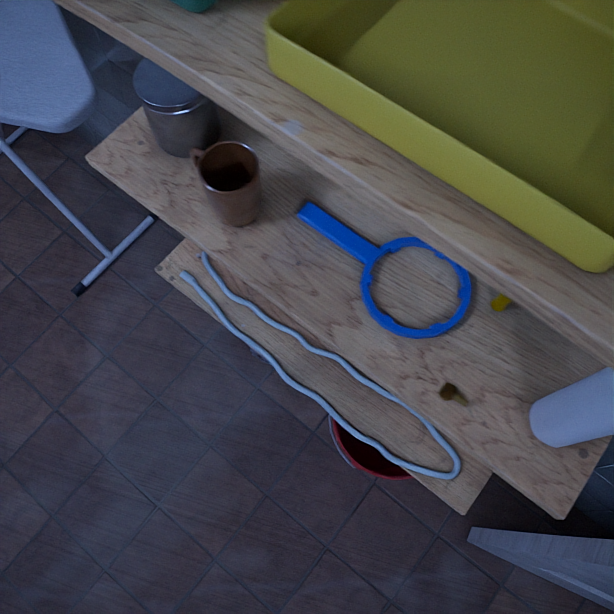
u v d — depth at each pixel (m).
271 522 1.401
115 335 1.587
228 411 1.503
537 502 0.614
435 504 1.412
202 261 1.159
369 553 1.372
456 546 1.375
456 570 1.354
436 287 0.699
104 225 1.717
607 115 0.350
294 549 1.378
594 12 0.372
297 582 1.350
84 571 1.363
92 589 1.347
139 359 1.559
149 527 1.400
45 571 1.362
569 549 0.842
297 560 1.368
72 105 0.788
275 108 0.357
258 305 1.121
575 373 0.657
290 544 1.382
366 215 0.738
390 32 0.376
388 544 1.379
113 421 1.497
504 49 0.370
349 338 0.676
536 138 0.343
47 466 1.457
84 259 1.675
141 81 0.683
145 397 1.520
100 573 1.362
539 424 0.608
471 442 0.630
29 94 0.798
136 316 1.607
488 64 0.365
